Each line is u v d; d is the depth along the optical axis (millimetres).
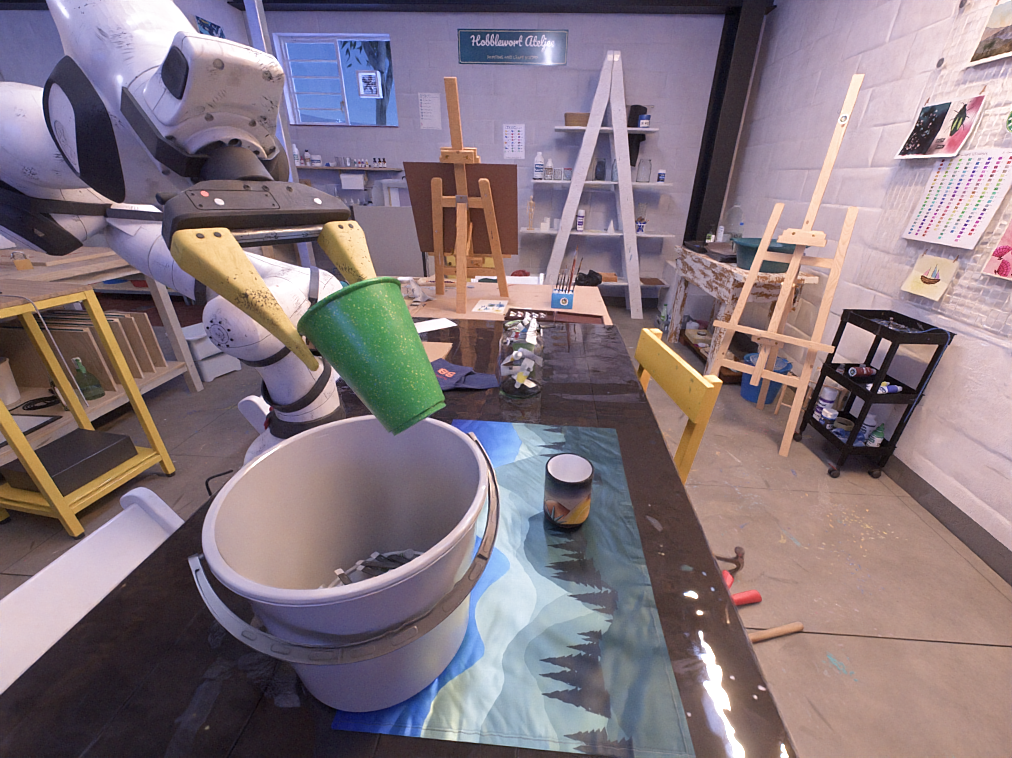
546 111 3878
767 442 2289
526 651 521
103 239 4687
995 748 1056
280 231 332
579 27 3582
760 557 1583
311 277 704
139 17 297
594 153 4009
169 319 2428
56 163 455
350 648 356
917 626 1347
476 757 425
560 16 3558
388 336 292
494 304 2016
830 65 2619
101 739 431
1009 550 1499
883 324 1769
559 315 1843
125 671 490
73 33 299
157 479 1901
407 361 298
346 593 323
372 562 589
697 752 433
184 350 2538
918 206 1911
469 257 2020
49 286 1504
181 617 551
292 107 4069
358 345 285
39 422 1891
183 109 283
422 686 466
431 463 573
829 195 2573
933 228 1820
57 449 1683
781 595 1439
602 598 588
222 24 3462
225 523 406
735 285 2596
